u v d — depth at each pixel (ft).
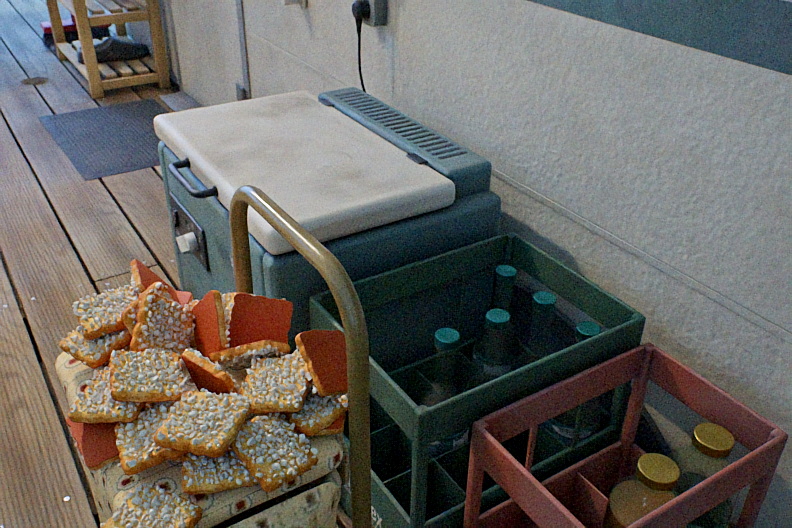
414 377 3.903
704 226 3.099
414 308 3.813
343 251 3.386
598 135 3.460
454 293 3.928
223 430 1.628
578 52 3.428
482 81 4.075
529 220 4.053
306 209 3.308
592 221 3.644
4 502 3.679
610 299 3.322
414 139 4.031
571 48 3.458
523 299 4.234
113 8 8.442
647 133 3.218
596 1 3.260
